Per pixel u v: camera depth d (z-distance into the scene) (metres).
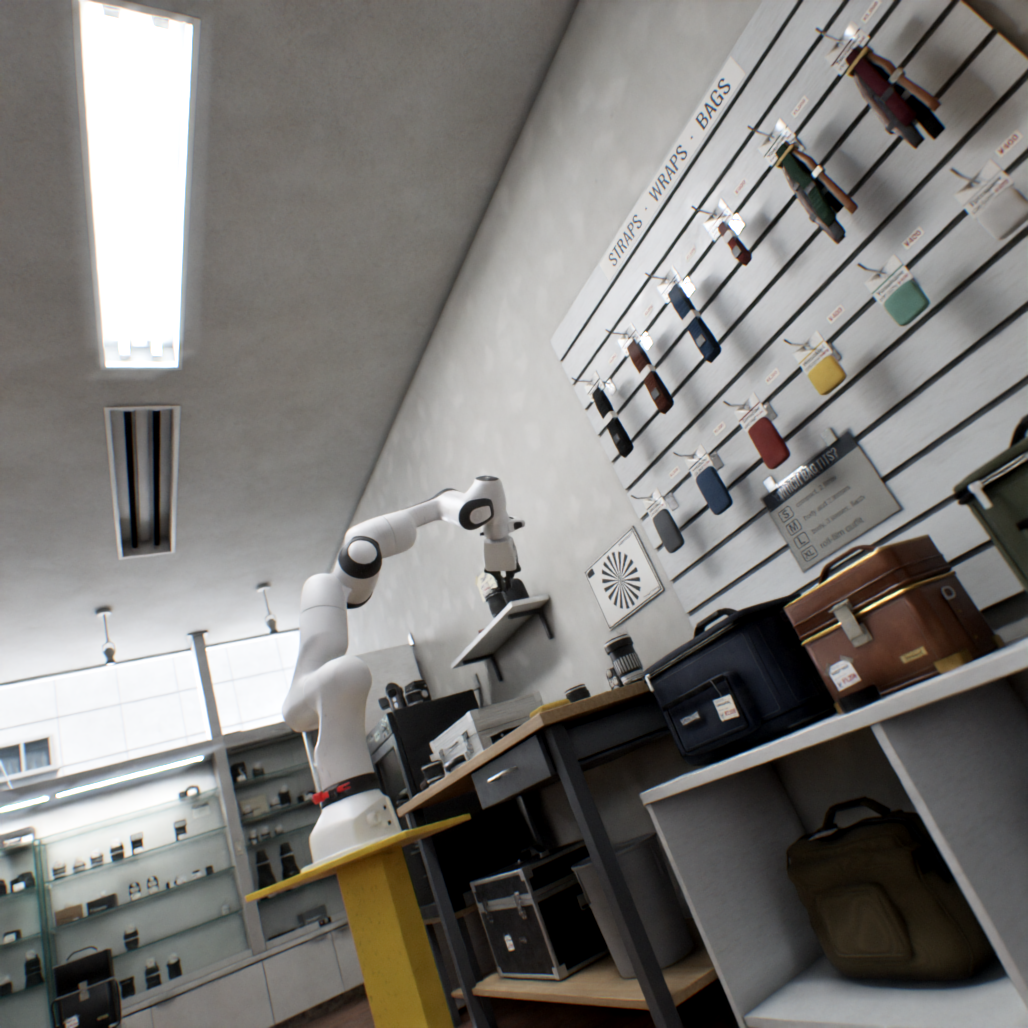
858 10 1.241
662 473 1.826
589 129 1.948
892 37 1.196
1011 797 1.020
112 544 3.450
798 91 1.364
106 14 1.564
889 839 1.135
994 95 1.074
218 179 2.001
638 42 1.748
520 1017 2.311
